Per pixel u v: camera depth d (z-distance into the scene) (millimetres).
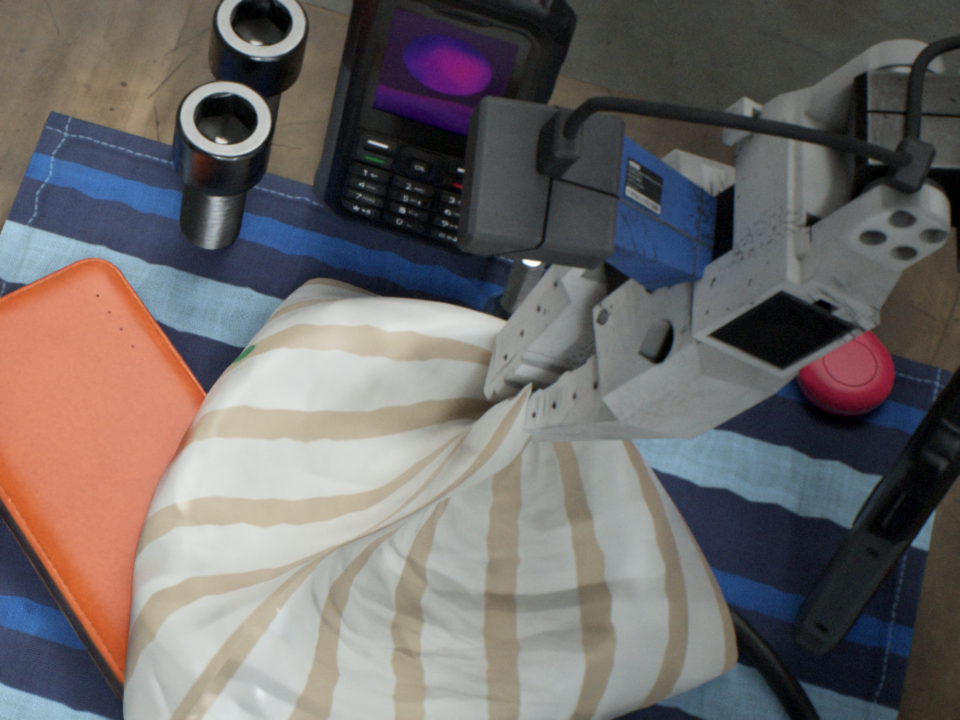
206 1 888
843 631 754
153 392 794
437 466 750
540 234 628
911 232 615
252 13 820
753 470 807
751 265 643
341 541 746
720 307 649
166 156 856
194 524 744
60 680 768
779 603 785
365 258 840
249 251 840
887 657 778
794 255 633
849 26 2025
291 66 811
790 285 630
